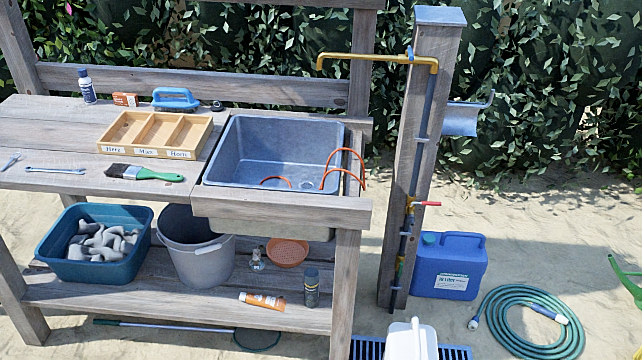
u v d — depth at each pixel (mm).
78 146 1474
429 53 1357
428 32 1321
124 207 1913
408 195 1640
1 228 2408
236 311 1700
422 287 2048
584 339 1943
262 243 1969
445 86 1412
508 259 2287
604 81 2046
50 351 1867
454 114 1597
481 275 1975
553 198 2654
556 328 1983
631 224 2493
